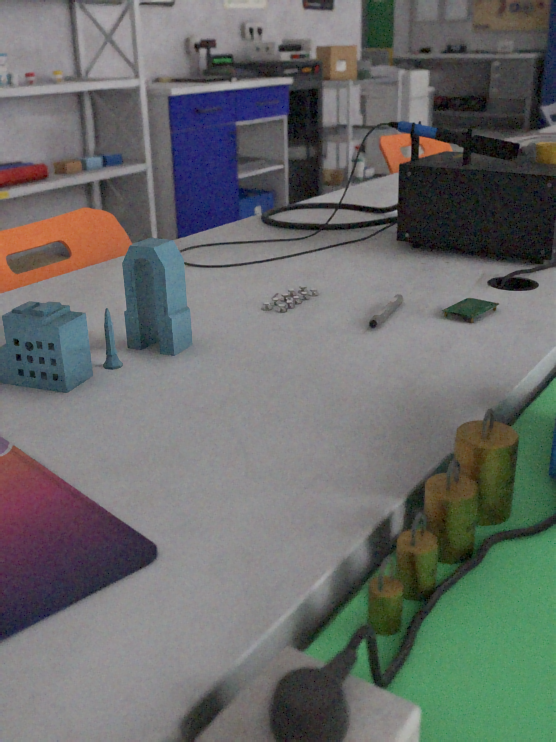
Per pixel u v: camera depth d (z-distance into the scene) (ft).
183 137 12.761
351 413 2.525
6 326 2.714
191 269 4.168
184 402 2.632
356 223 4.898
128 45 13.732
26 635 1.604
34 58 12.233
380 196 5.960
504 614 1.728
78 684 1.478
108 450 2.333
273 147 15.374
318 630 1.835
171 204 13.034
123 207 13.419
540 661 1.594
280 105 14.720
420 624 1.687
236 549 1.864
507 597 1.780
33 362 2.729
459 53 32.868
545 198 3.934
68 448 2.350
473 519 1.876
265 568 1.794
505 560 1.907
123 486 2.141
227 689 1.510
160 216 13.259
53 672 1.507
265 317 3.418
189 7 14.753
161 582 1.755
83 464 2.258
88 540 1.889
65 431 2.454
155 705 1.427
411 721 1.294
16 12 11.809
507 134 31.346
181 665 1.518
